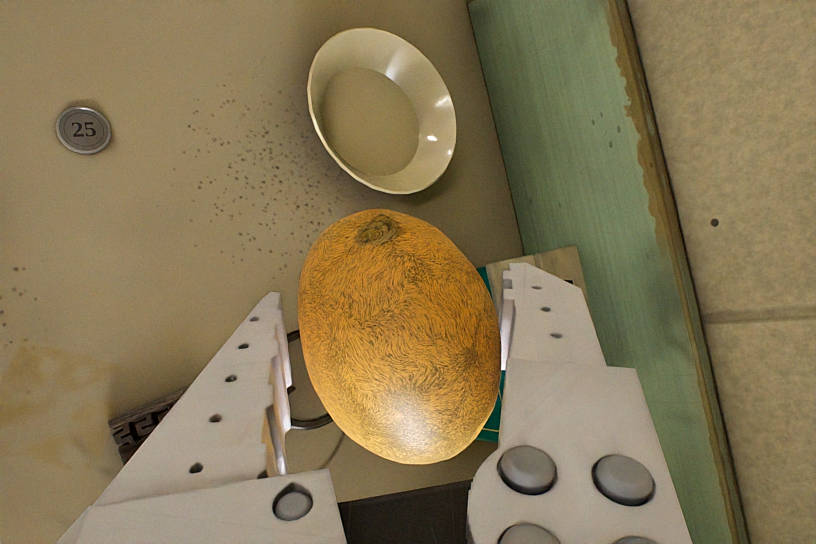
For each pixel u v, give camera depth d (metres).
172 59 0.294
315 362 0.099
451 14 0.414
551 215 0.390
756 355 0.304
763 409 0.305
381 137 0.358
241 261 0.300
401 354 0.086
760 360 0.302
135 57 0.284
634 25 0.330
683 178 0.322
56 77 0.262
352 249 0.097
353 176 0.318
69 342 0.251
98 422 0.252
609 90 0.335
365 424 0.095
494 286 0.278
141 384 0.265
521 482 0.055
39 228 0.250
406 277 0.088
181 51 0.298
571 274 0.311
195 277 0.286
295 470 0.300
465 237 0.390
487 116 0.419
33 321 0.244
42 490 0.237
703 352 0.321
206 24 0.308
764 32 0.274
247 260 0.302
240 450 0.074
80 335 0.253
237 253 0.300
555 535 0.050
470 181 0.400
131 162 0.276
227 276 0.295
